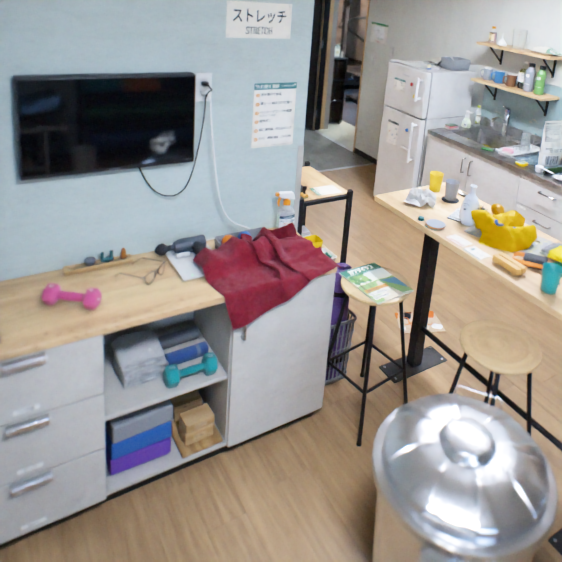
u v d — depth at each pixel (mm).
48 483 1922
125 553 1966
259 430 2417
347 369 2981
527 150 4249
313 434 2546
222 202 2524
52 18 1947
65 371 1849
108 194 2222
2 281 2073
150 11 2126
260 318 2255
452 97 4723
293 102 2595
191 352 2319
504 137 4552
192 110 2264
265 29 2416
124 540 2009
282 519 2143
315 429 2574
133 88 2108
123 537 2018
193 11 2219
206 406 2375
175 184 2372
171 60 2222
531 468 1596
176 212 2409
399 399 2809
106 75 2058
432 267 2899
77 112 2019
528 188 3792
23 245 2093
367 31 6149
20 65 1931
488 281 4009
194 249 2356
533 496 1517
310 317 2410
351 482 2327
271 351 2335
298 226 2802
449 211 2737
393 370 3001
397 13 5709
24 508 1897
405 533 1514
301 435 2534
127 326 1929
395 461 1590
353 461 2428
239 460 2375
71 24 1986
